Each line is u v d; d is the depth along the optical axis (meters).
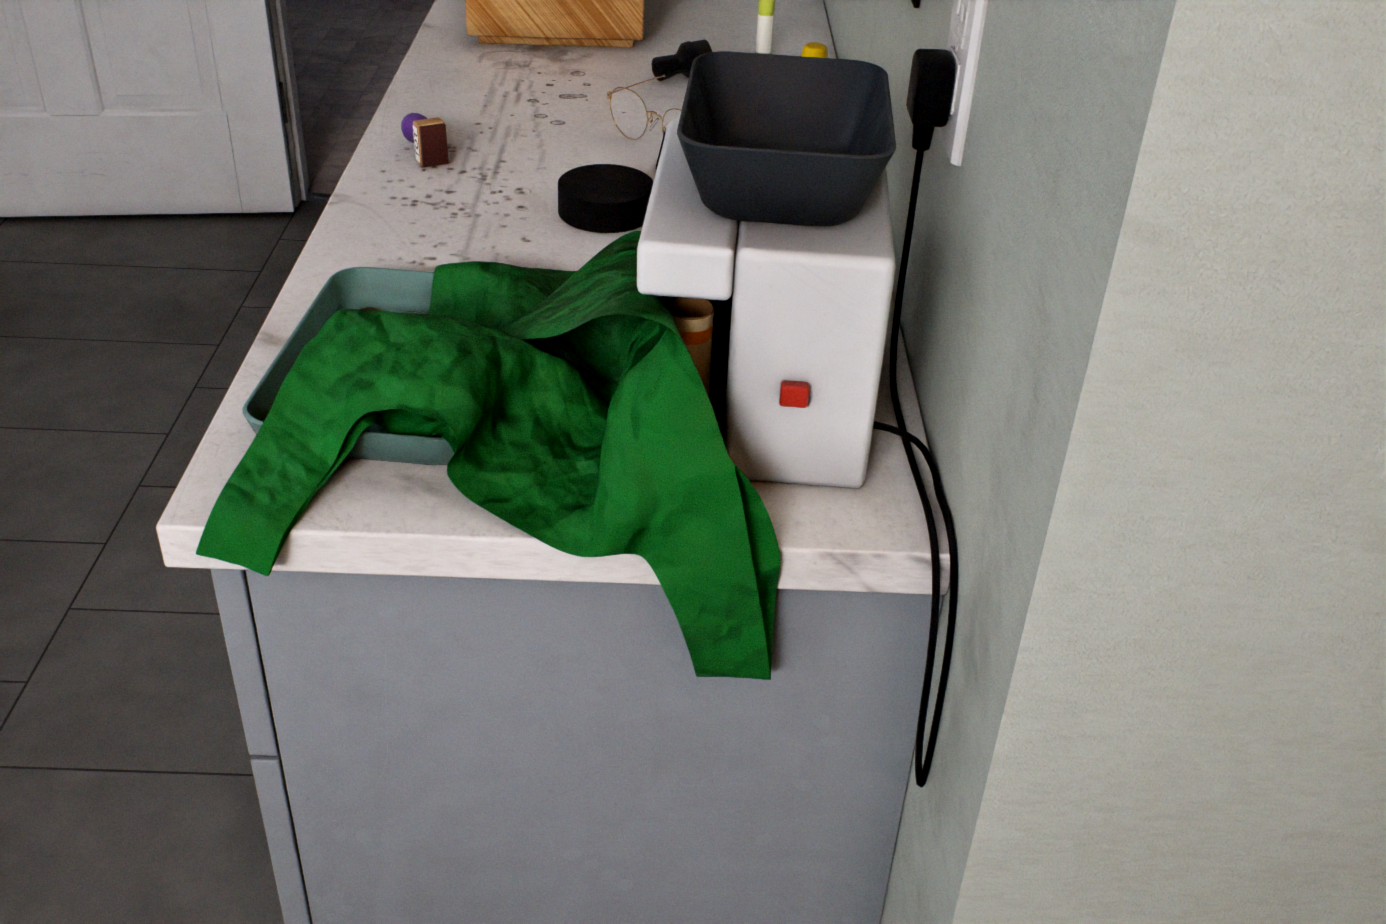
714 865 0.927
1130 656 0.625
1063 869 0.712
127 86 2.885
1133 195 0.494
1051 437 0.582
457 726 0.850
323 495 0.777
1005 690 0.643
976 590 0.710
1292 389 0.541
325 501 0.772
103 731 1.817
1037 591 0.602
